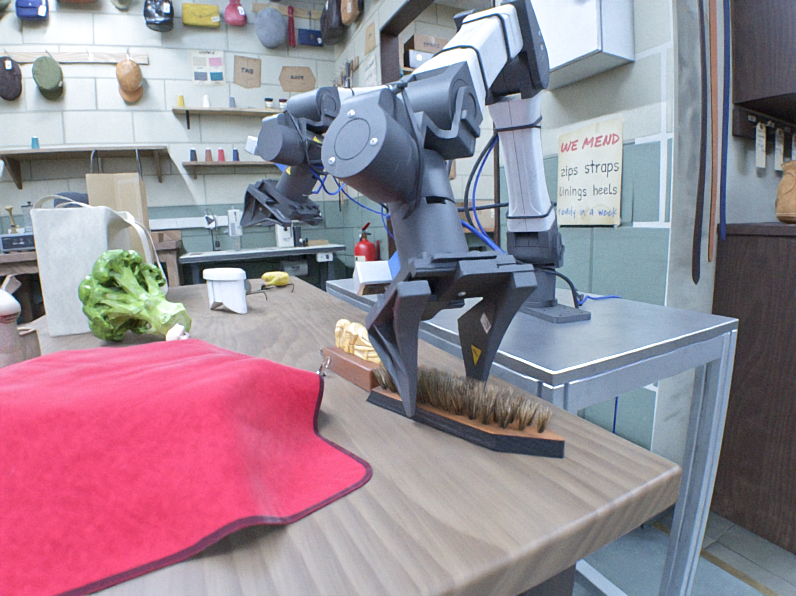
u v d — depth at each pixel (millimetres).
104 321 569
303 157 633
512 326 600
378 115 272
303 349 552
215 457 221
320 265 3259
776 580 907
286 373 316
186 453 222
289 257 3058
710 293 1145
